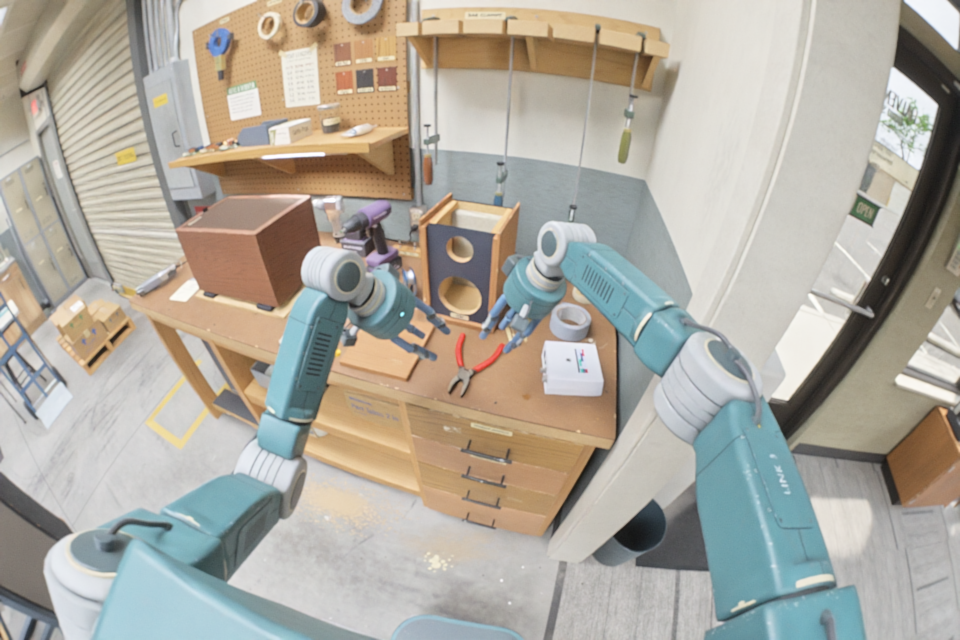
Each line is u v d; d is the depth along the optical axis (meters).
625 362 0.926
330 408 1.233
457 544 1.316
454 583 1.193
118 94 1.079
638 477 0.726
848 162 0.237
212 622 0.080
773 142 0.274
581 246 0.479
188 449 1.492
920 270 0.723
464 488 1.112
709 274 0.443
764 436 0.238
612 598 1.132
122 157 1.377
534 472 0.925
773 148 0.278
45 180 1.798
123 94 1.076
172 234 1.711
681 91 0.642
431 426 0.902
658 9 0.648
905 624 0.552
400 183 1.212
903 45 0.333
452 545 1.311
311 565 1.186
